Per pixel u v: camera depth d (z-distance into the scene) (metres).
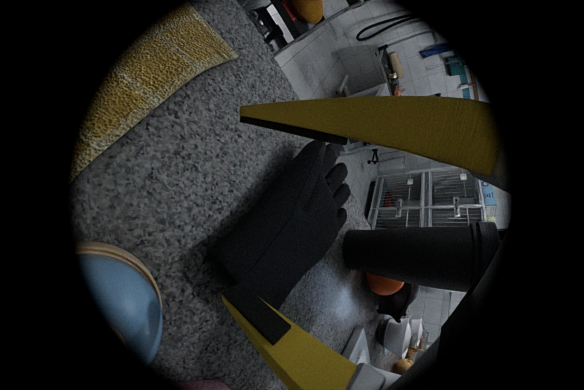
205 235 0.140
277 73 0.207
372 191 3.101
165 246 0.119
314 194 0.208
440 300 2.011
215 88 0.150
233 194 0.159
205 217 0.140
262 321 0.075
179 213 0.127
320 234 0.204
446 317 1.859
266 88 0.194
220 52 0.148
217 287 0.144
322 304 0.250
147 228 0.111
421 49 2.012
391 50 2.181
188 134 0.133
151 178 0.115
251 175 0.174
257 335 0.071
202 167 0.141
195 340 0.126
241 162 0.167
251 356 0.161
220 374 0.137
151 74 0.109
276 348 0.067
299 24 0.997
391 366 0.550
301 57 1.817
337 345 0.277
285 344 0.069
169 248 0.120
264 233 0.152
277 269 0.161
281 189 0.170
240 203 0.164
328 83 2.198
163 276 0.116
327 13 2.124
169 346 0.112
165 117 0.122
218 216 0.148
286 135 0.213
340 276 0.290
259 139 0.184
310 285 0.232
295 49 1.751
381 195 2.839
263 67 0.192
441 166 3.133
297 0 0.874
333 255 0.277
